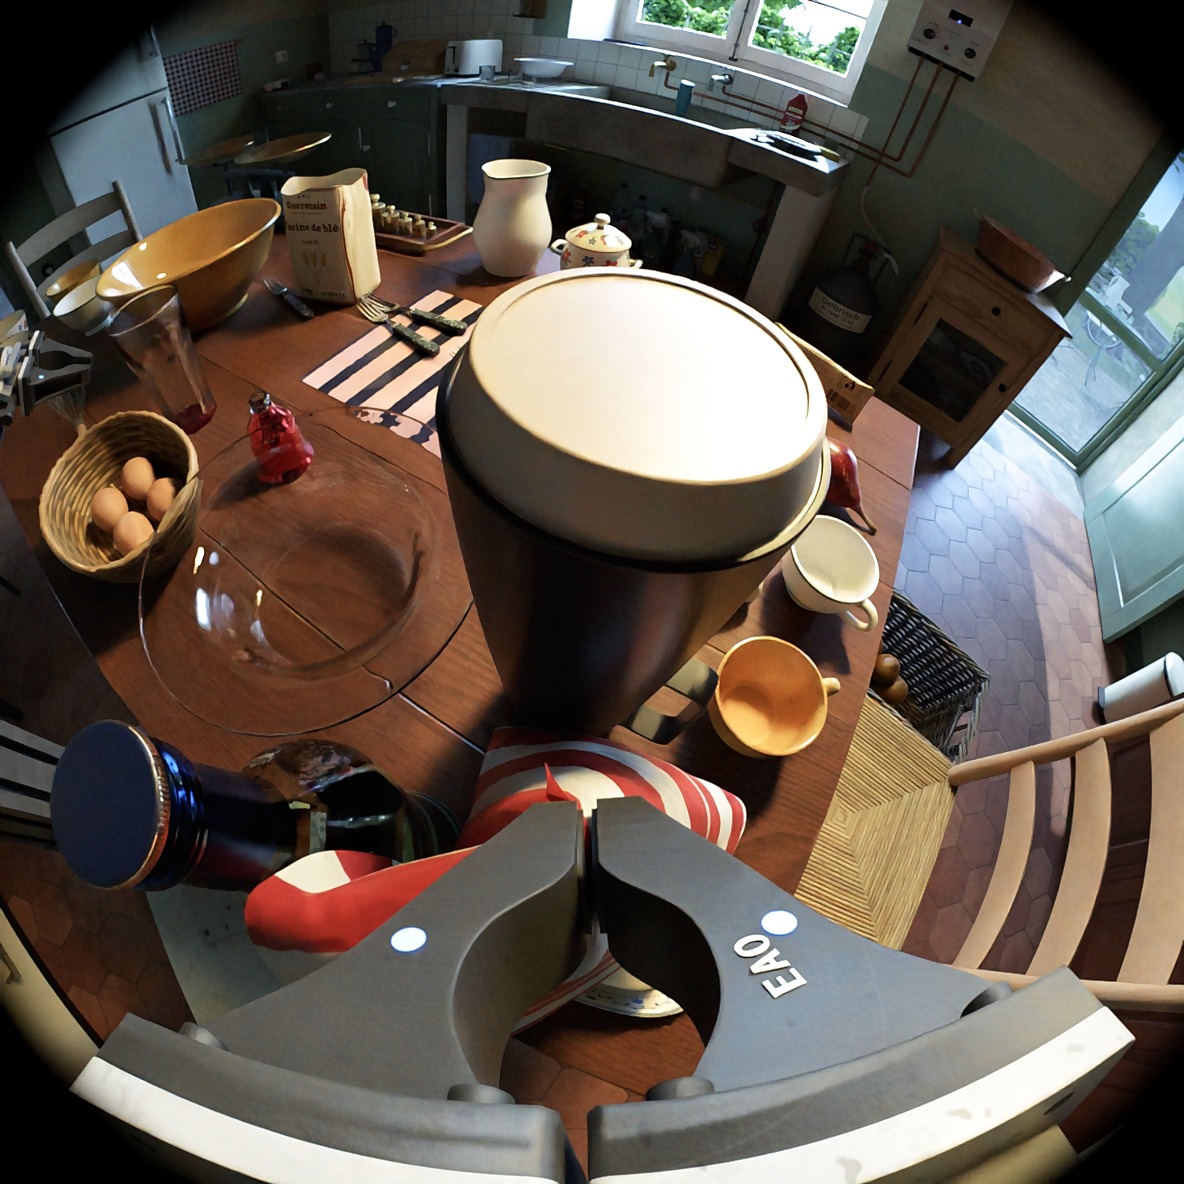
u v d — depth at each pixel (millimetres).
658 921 62
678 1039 273
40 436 413
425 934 54
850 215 1637
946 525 1681
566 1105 722
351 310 585
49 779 198
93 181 923
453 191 1823
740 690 402
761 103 1398
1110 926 760
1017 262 1158
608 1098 741
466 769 347
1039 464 2111
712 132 1210
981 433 1687
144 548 303
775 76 1517
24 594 969
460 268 665
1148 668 1220
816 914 53
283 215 674
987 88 911
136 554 300
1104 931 769
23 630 921
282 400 489
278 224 691
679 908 58
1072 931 341
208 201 1815
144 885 60
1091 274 1182
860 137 1340
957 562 1599
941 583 1534
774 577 470
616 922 69
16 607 942
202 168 1629
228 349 524
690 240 1759
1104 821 397
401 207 1969
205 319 520
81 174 857
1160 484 1425
